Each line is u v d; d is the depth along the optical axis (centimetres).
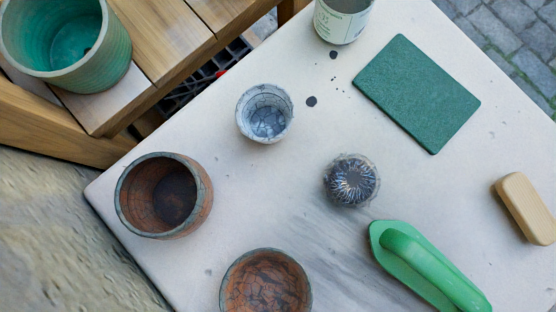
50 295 30.9
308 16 52.7
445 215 48.3
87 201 50.5
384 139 49.9
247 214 48.5
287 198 48.8
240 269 44.4
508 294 46.8
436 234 48.0
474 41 137.0
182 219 47.6
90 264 39.5
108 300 37.6
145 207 46.0
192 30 52.4
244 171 49.3
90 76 45.4
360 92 50.9
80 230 43.0
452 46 51.9
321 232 48.1
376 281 47.1
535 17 138.7
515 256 47.5
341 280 47.1
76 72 43.0
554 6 138.9
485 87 50.9
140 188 45.2
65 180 49.2
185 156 42.2
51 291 31.3
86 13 51.3
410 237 40.7
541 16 138.7
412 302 46.7
